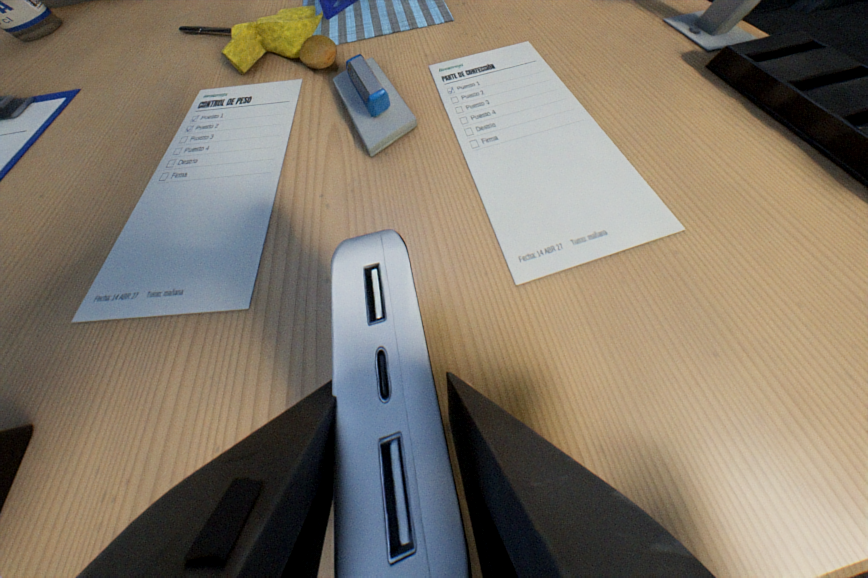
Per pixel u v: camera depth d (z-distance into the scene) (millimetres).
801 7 1252
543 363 176
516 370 175
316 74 376
